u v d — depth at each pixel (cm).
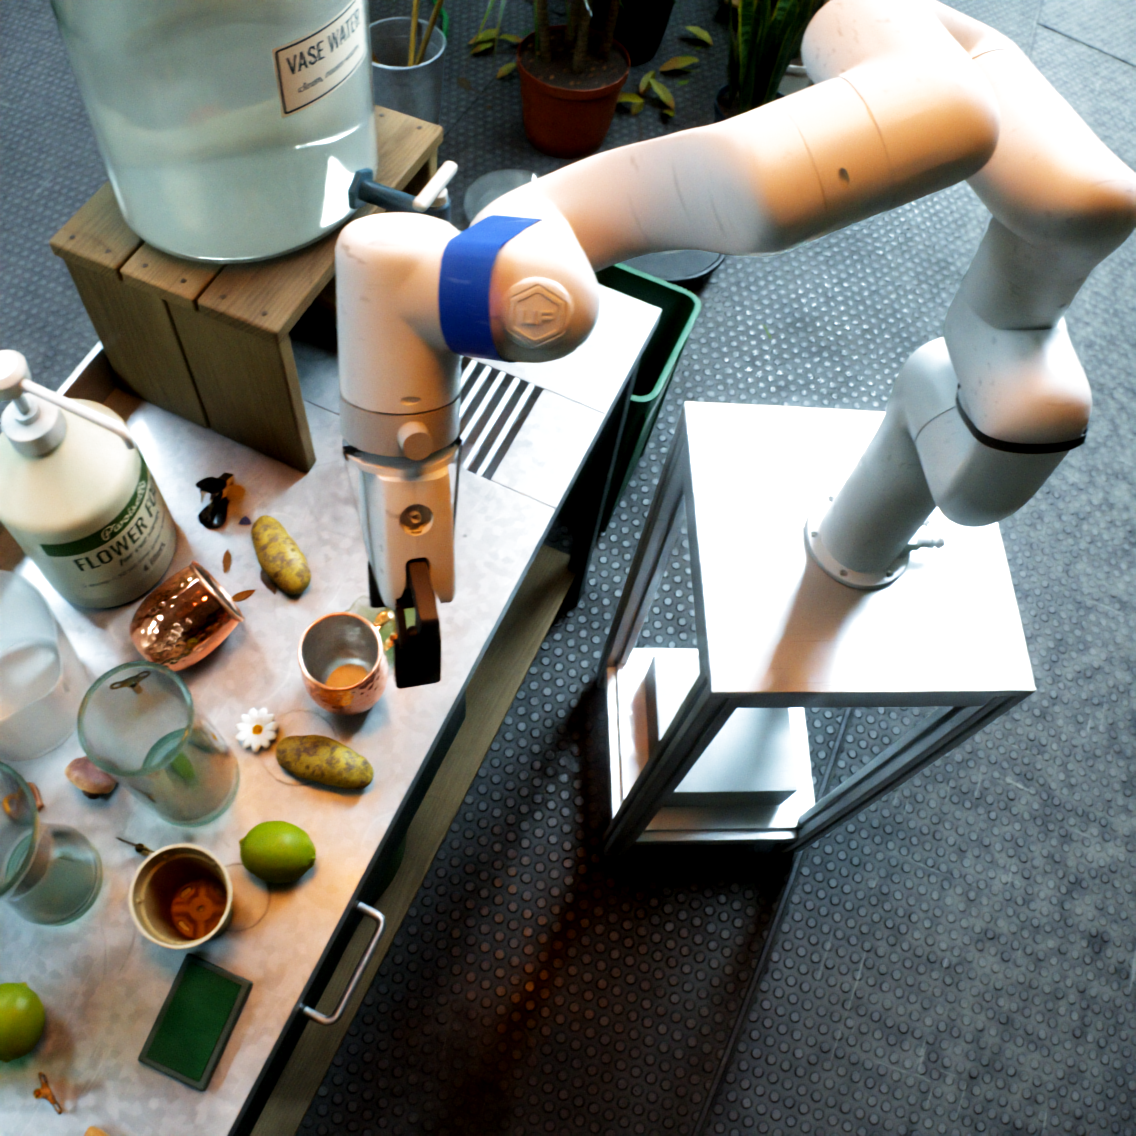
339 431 117.1
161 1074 83.8
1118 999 174.3
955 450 81.7
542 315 53.6
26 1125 80.2
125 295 97.7
